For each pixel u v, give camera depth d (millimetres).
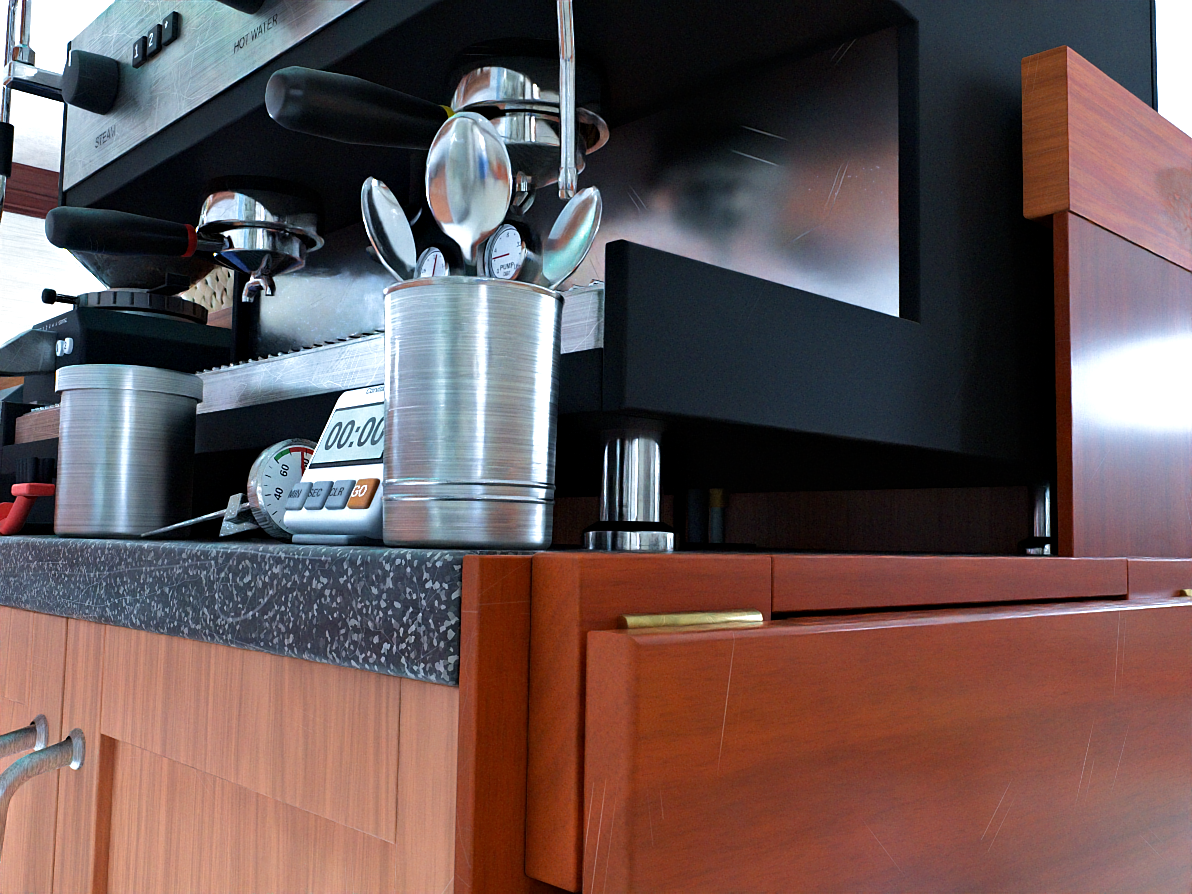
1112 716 485
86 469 567
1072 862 451
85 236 777
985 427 575
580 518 1201
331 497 417
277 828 435
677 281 415
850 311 494
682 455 592
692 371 419
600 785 288
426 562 317
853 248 580
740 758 310
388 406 359
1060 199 580
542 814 304
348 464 424
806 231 603
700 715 299
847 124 588
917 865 371
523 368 352
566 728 299
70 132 965
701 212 660
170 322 1147
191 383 595
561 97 505
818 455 576
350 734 387
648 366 402
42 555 560
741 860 308
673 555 326
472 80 606
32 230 5547
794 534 994
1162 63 4098
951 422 551
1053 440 630
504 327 349
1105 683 481
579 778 296
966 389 563
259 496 450
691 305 420
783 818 322
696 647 300
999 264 594
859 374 497
